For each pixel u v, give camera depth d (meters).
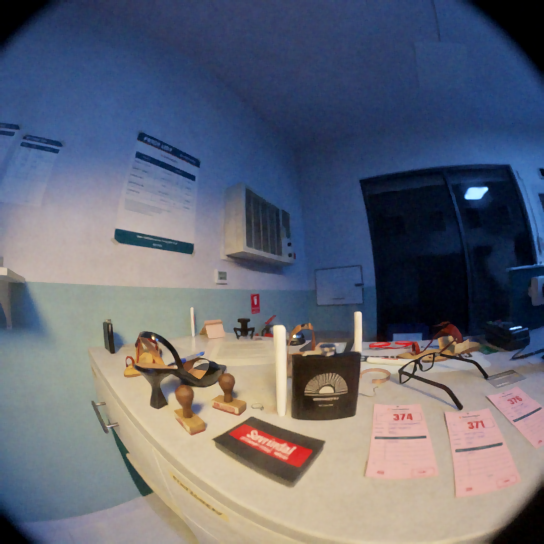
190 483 0.138
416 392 0.230
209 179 1.105
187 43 0.732
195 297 0.980
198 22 0.548
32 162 0.313
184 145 0.942
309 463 0.132
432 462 0.086
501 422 0.068
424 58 0.546
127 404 0.240
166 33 0.578
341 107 1.493
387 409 0.211
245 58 0.972
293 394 0.238
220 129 1.198
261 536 0.080
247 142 1.474
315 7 0.422
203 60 0.942
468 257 1.228
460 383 0.197
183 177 0.944
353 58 0.856
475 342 0.306
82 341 0.511
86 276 0.552
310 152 2.241
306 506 0.087
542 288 0.165
